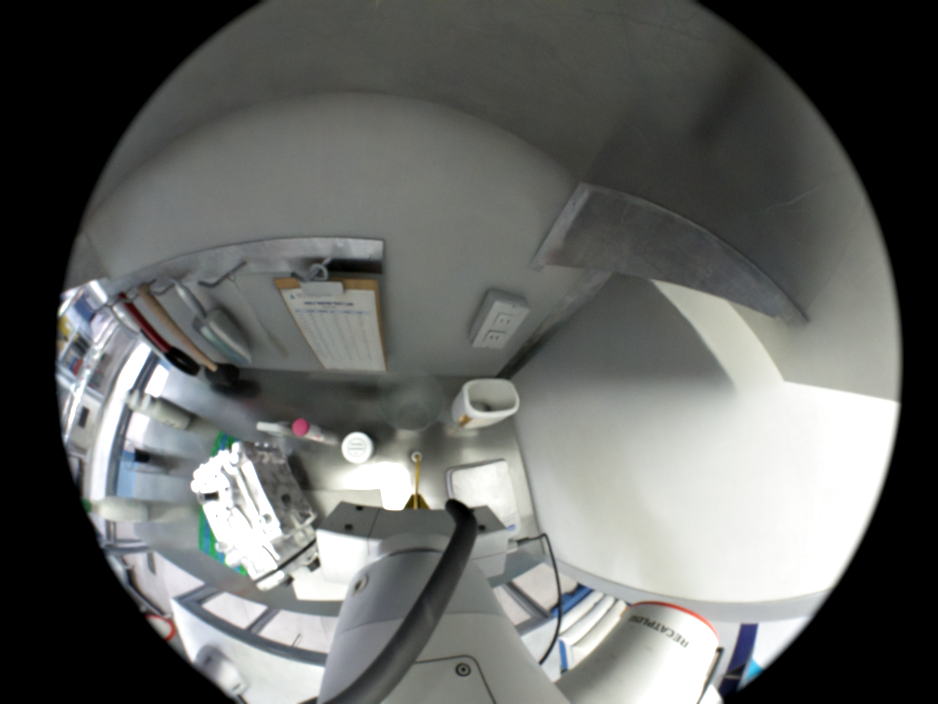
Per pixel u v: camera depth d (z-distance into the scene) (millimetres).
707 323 98
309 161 56
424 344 346
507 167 112
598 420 243
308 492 191
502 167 112
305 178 67
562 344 335
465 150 93
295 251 119
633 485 160
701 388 105
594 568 150
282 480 153
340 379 358
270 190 54
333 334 211
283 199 70
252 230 71
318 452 248
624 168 53
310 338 201
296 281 127
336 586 99
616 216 105
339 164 72
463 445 389
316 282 136
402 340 321
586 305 276
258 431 193
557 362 347
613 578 111
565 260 176
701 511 63
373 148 72
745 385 57
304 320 172
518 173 118
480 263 215
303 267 140
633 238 96
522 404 455
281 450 206
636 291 185
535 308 313
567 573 189
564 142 63
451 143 86
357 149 67
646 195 63
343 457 268
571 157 80
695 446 99
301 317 166
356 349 252
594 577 138
